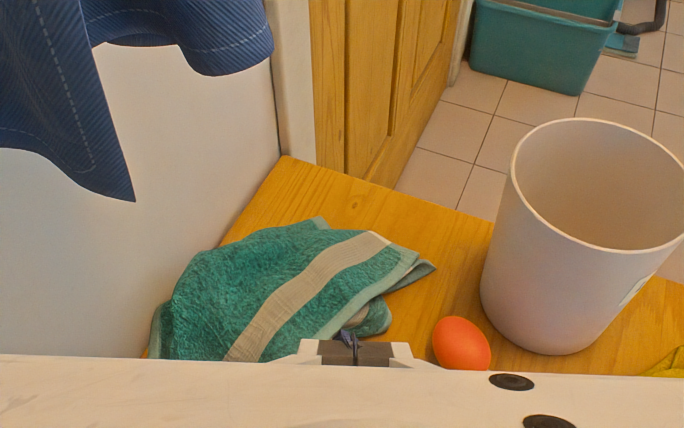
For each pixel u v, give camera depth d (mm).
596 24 1580
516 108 1613
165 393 98
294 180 627
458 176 1447
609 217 500
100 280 426
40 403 92
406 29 1033
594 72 1721
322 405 95
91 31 250
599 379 112
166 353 473
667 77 1710
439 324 484
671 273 1272
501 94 1651
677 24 1887
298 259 506
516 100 1635
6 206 324
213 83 486
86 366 108
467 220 595
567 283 410
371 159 1110
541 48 1570
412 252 538
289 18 545
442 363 470
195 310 471
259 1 219
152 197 455
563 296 423
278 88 589
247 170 601
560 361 498
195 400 95
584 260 384
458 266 559
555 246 390
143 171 433
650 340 512
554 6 1717
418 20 1102
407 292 540
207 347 475
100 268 421
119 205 419
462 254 568
